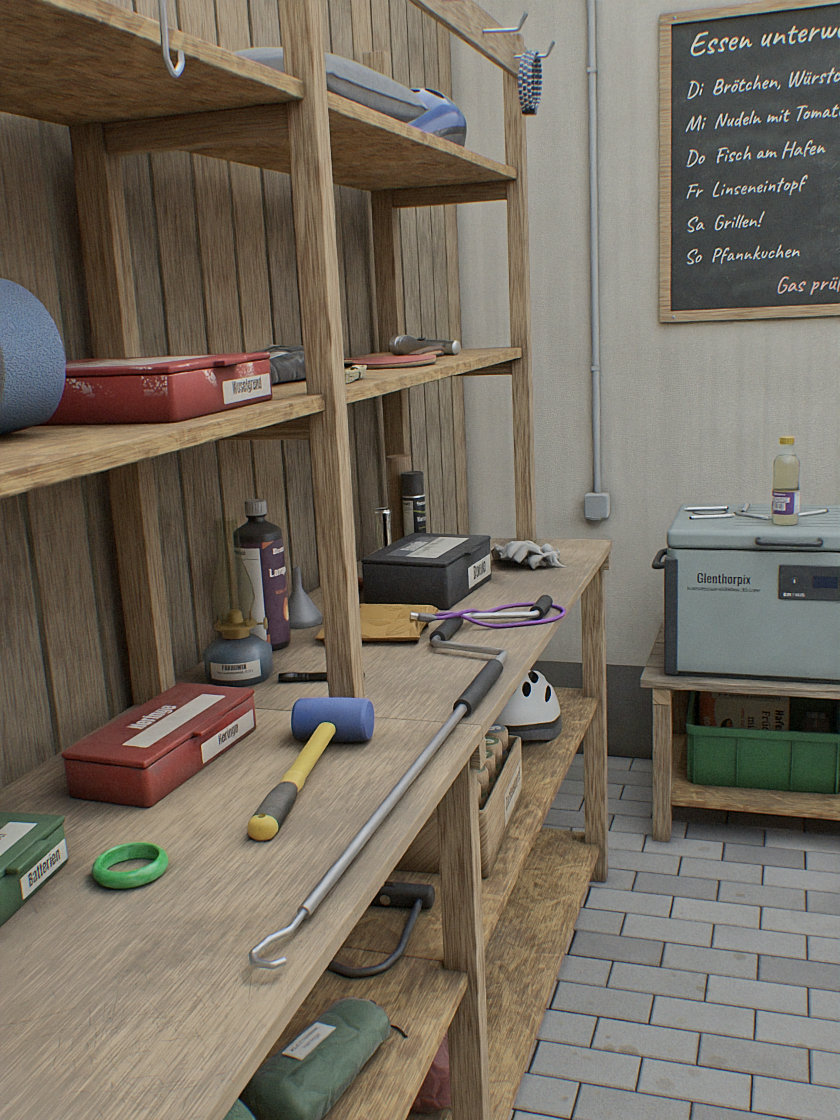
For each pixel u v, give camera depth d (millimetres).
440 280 3114
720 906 2610
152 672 1632
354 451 2532
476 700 1554
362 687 1564
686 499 3233
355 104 1523
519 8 3064
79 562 1556
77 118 1414
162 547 1760
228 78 1218
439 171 2192
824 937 2473
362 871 1133
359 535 2575
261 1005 923
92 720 1595
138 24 1019
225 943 1016
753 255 3017
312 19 1345
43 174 1460
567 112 3088
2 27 961
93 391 1174
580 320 3209
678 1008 2248
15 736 1436
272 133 1392
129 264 1528
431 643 1836
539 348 3264
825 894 2638
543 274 3211
